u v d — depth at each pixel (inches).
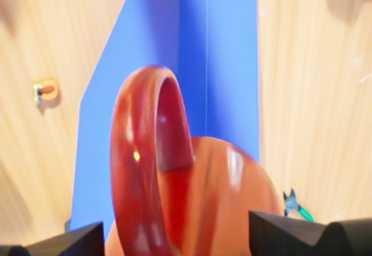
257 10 24.43
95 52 23.67
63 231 31.89
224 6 19.00
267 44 26.00
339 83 29.32
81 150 24.11
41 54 23.01
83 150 23.87
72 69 23.98
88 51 23.54
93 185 22.06
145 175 5.55
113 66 22.20
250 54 19.27
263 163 32.48
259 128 30.14
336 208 38.42
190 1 17.91
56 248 4.86
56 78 24.08
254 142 18.45
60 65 23.66
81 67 24.03
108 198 20.42
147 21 19.80
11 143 26.04
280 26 25.44
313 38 26.53
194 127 16.87
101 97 22.89
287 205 35.74
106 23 22.80
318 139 32.28
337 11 25.74
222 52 18.46
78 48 23.29
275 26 25.36
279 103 29.15
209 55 18.07
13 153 26.52
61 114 25.61
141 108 5.92
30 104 24.71
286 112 29.81
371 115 32.03
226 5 19.07
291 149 32.25
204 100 17.35
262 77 27.45
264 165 32.64
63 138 26.72
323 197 36.94
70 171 28.49
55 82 24.12
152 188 5.54
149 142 5.68
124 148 5.66
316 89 29.16
